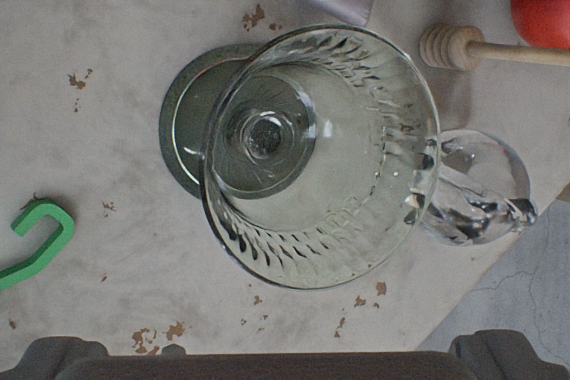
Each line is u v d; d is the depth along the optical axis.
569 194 0.820
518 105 0.422
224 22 0.344
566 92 0.435
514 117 0.423
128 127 0.336
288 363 0.060
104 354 0.133
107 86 0.329
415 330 0.426
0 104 0.313
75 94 0.324
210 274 0.367
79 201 0.334
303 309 0.393
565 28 0.362
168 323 0.363
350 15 0.340
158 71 0.337
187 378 0.058
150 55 0.334
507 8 0.406
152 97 0.338
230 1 0.343
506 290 1.485
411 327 0.424
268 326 0.386
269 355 0.062
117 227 0.344
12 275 0.321
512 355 0.118
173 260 0.358
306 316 0.394
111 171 0.337
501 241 0.438
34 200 0.326
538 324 1.539
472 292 1.451
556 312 1.553
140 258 0.351
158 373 0.059
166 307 0.361
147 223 0.349
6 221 0.323
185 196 0.354
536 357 0.119
